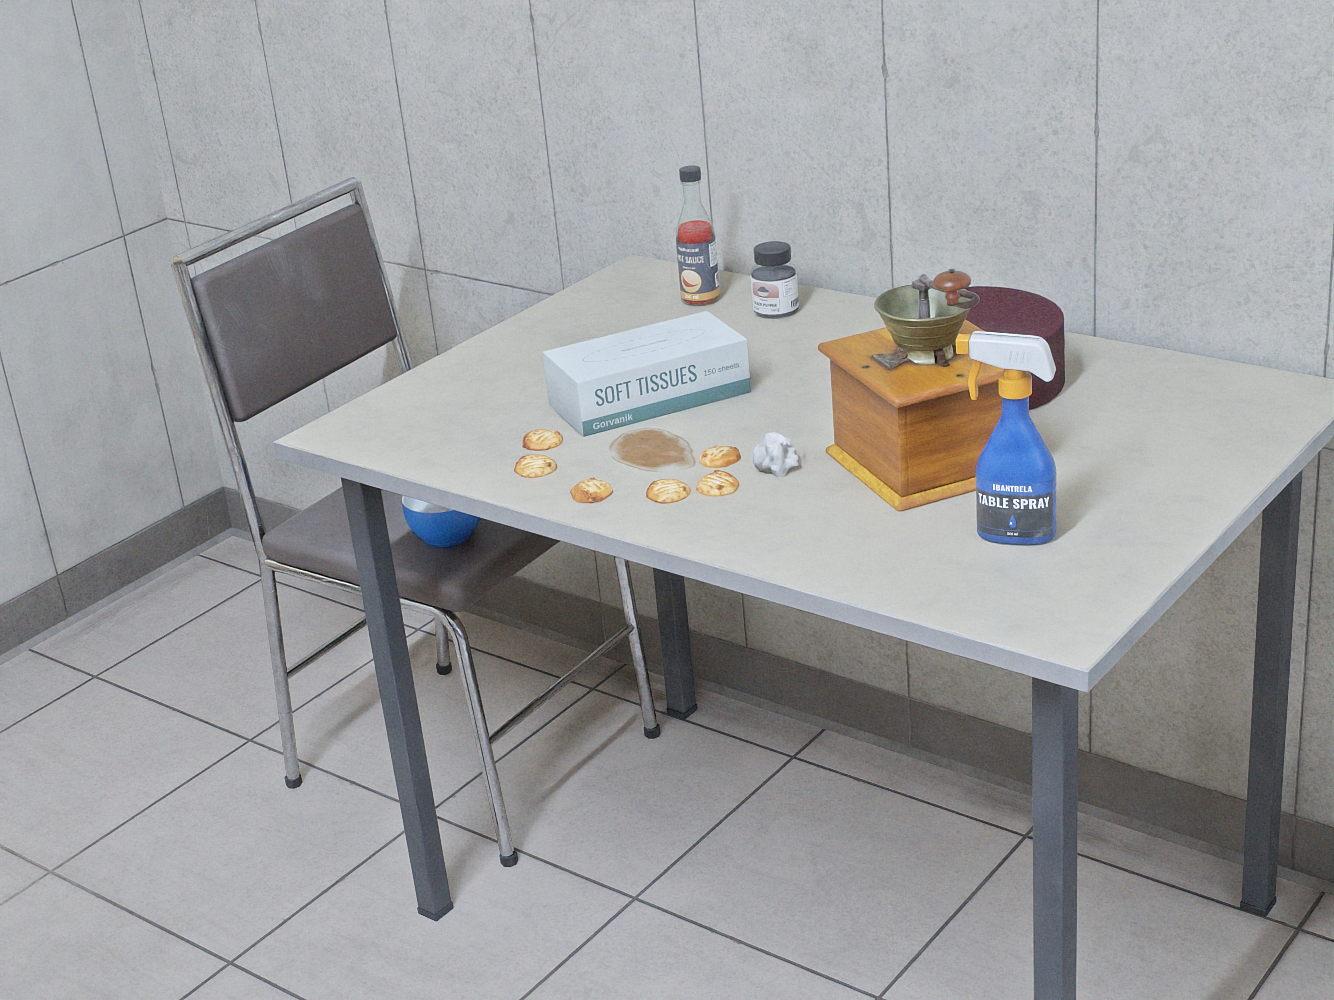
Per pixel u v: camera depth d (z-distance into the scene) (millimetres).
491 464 2344
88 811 3102
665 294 2793
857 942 2668
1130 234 2456
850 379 2199
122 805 3109
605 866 2864
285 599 3663
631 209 2938
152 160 3582
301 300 2904
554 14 2872
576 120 2931
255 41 3288
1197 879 2723
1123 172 2426
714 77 2744
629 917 2756
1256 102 2287
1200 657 2654
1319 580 2496
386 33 3095
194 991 2695
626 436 2381
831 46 2607
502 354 2646
